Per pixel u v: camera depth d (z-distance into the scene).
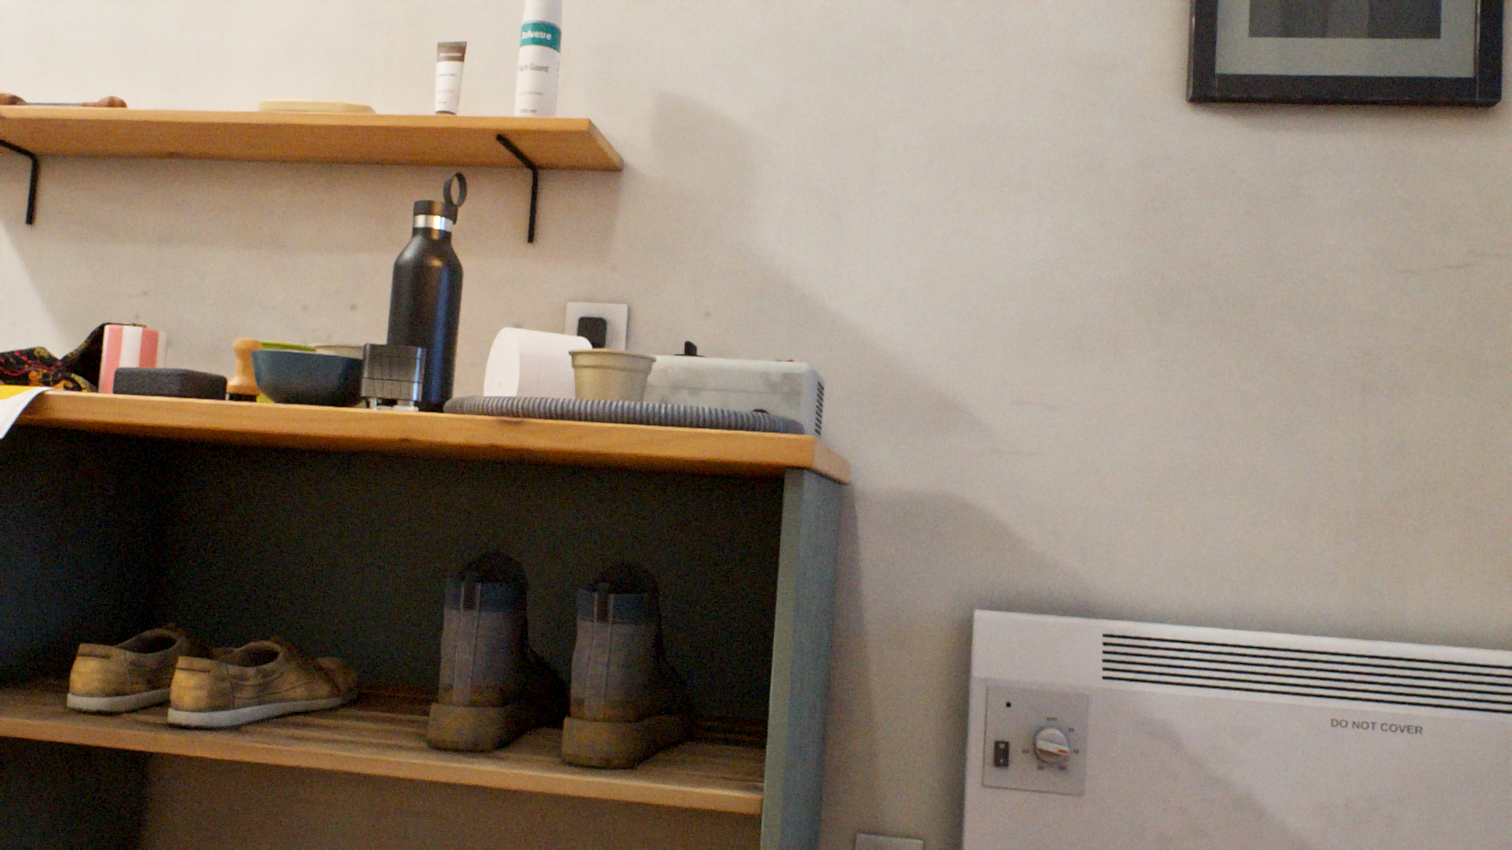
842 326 1.581
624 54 1.654
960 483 1.543
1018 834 1.419
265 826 1.636
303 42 1.724
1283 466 1.489
